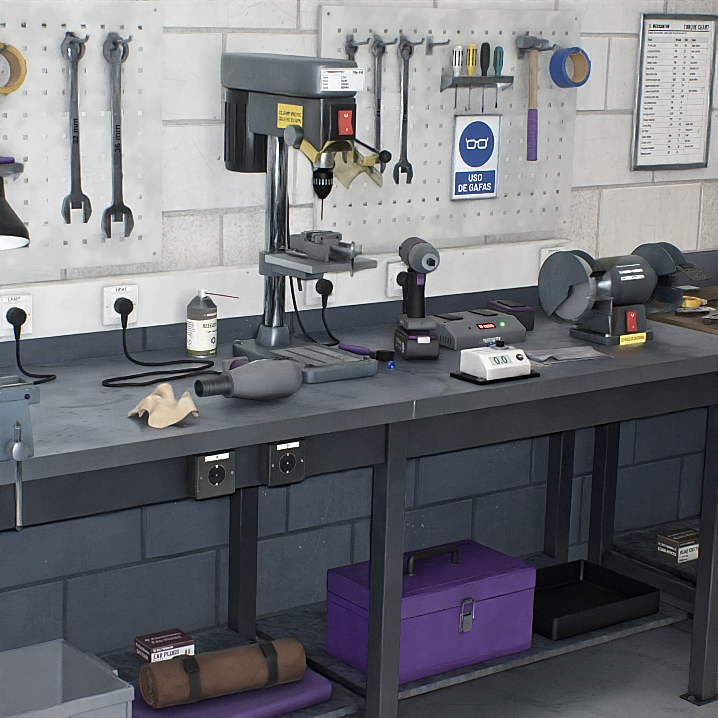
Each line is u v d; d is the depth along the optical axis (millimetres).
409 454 3486
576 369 3719
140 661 3795
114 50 3570
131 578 3884
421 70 4088
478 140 4230
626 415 3858
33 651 3472
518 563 3913
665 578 4507
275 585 4139
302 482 4130
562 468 4529
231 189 3850
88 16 3534
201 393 3278
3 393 2792
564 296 3948
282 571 4144
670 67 4615
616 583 4303
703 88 4709
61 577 3775
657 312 4113
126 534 3853
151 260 3734
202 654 3529
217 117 3791
